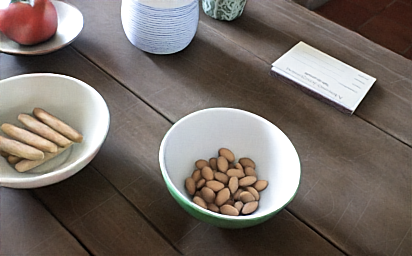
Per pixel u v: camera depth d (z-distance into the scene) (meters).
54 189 0.372
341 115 0.485
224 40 0.567
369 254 0.362
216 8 0.582
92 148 0.379
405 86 0.539
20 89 0.407
